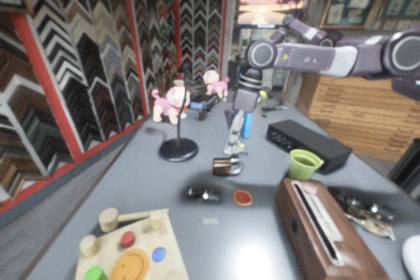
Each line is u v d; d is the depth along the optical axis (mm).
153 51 2504
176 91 861
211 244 395
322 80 1921
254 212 473
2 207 1198
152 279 294
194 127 915
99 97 1773
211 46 2991
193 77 3367
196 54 3126
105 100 1842
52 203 1432
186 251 380
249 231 425
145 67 2388
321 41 990
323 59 386
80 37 1500
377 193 552
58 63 1362
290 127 788
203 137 825
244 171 621
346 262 287
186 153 667
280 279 342
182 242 397
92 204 476
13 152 1201
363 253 300
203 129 898
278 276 346
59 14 1306
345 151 627
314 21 2411
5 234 1200
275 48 381
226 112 1105
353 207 481
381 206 445
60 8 1331
